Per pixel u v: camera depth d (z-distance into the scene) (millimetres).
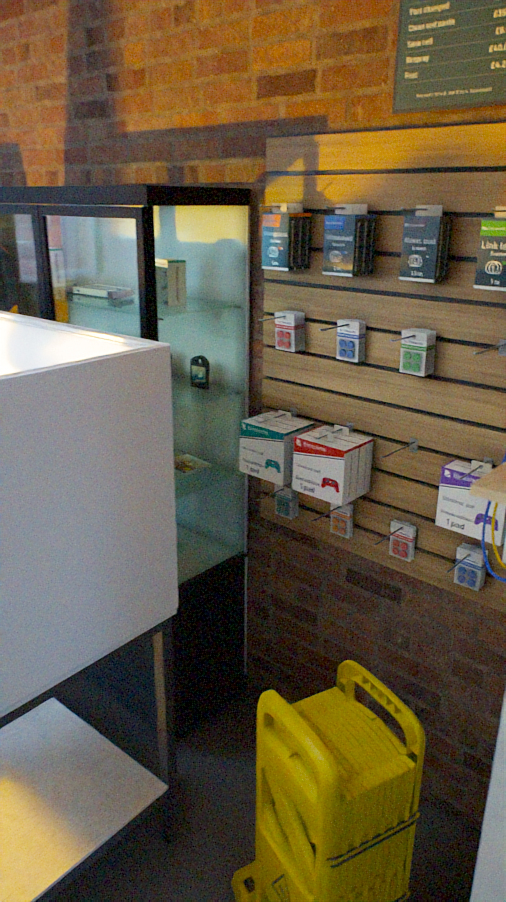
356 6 1682
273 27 1852
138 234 1771
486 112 1543
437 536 1876
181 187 1819
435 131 1599
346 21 1709
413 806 1455
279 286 2025
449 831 2070
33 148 2721
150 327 1853
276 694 1478
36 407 1297
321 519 2146
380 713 2227
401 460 1892
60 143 2596
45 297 2130
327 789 1303
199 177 2169
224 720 2503
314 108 1832
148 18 2145
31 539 1358
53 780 1952
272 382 2139
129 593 1611
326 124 1820
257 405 2250
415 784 1433
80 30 2364
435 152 1612
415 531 1910
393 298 1783
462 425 1742
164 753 1906
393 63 1656
